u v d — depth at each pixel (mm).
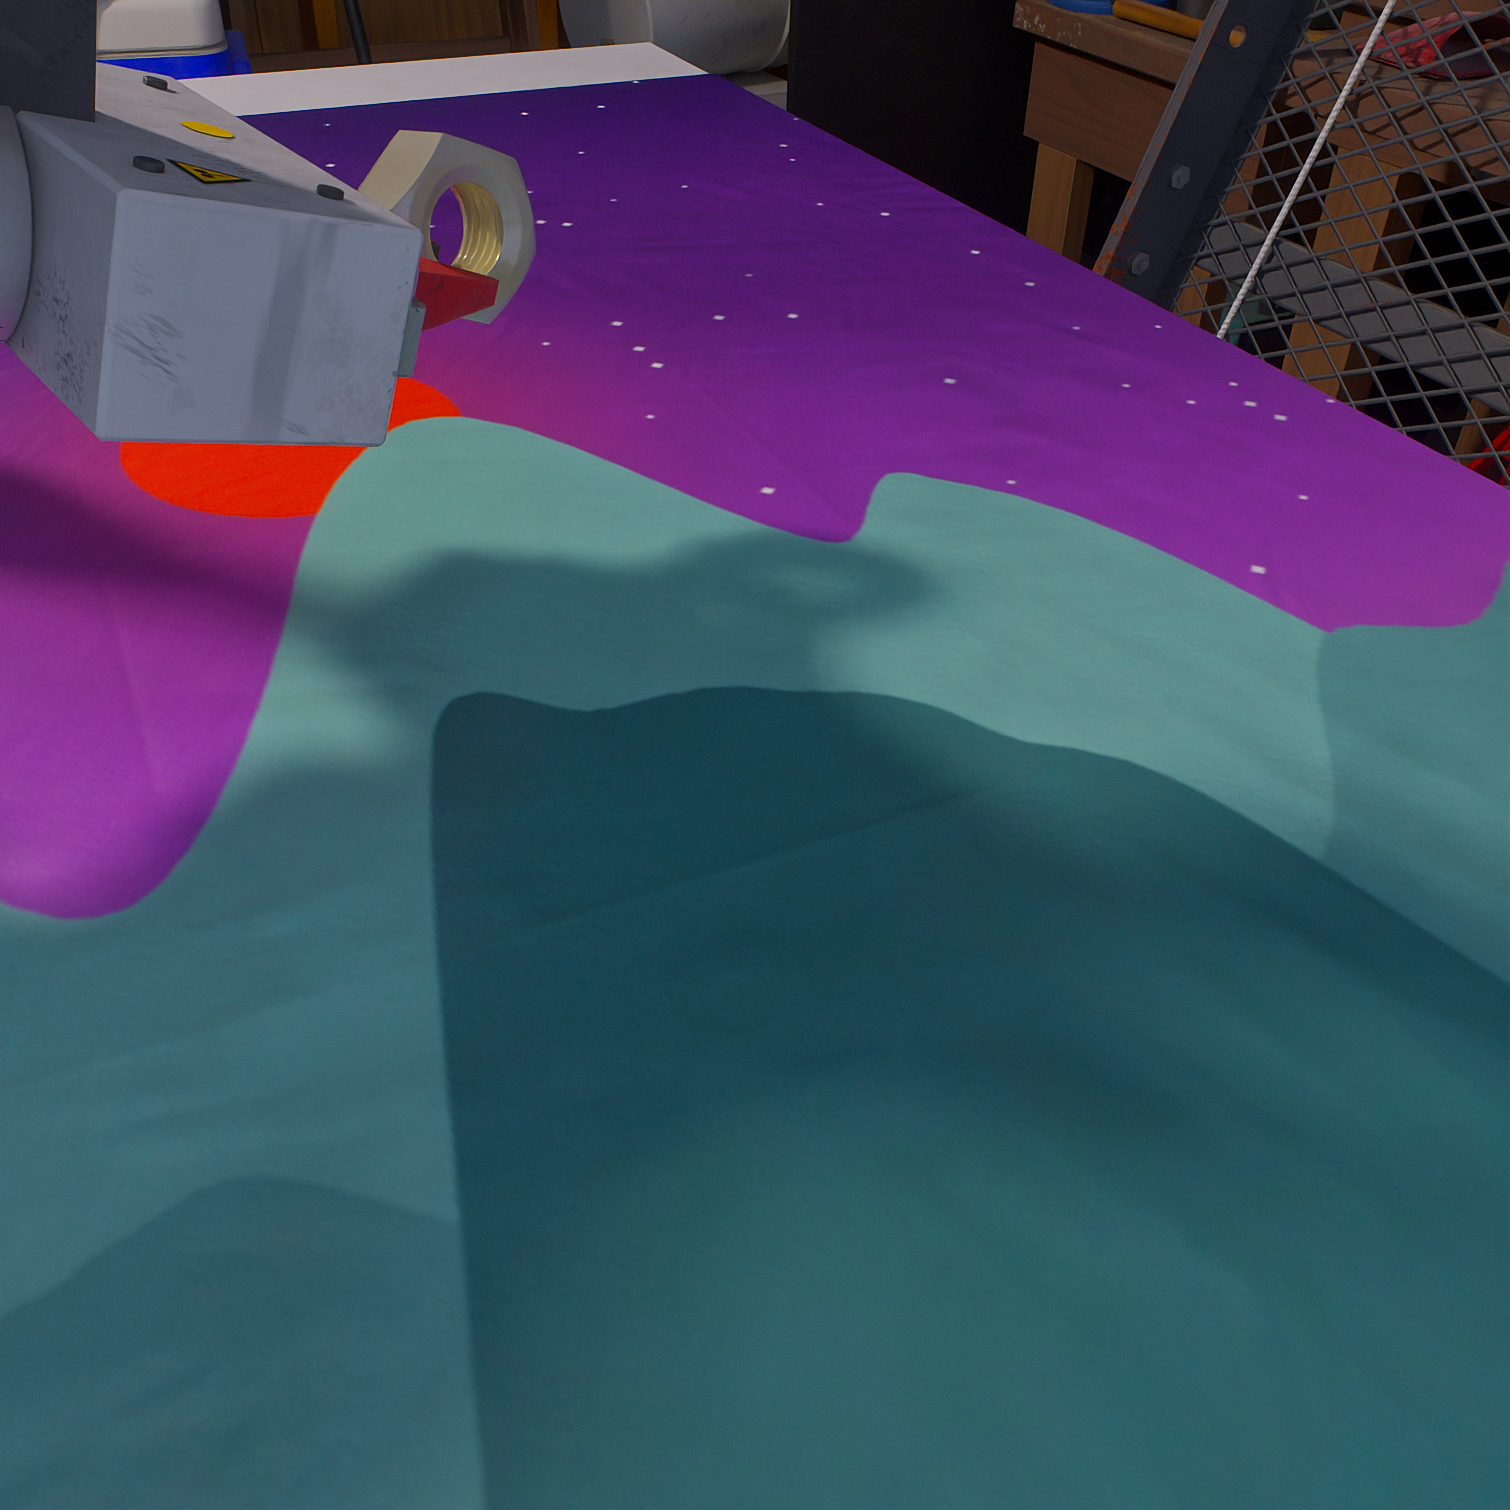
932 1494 219
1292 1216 259
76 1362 232
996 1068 285
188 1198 257
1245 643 410
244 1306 241
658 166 772
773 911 319
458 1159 265
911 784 356
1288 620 420
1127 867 333
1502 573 444
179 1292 243
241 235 298
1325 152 1765
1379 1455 225
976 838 340
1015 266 658
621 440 506
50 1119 270
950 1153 268
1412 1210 261
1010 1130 273
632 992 299
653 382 546
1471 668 402
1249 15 1257
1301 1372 235
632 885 325
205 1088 277
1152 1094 280
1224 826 345
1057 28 1945
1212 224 1332
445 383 541
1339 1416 230
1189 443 513
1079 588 432
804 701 383
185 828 337
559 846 334
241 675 387
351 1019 291
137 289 290
